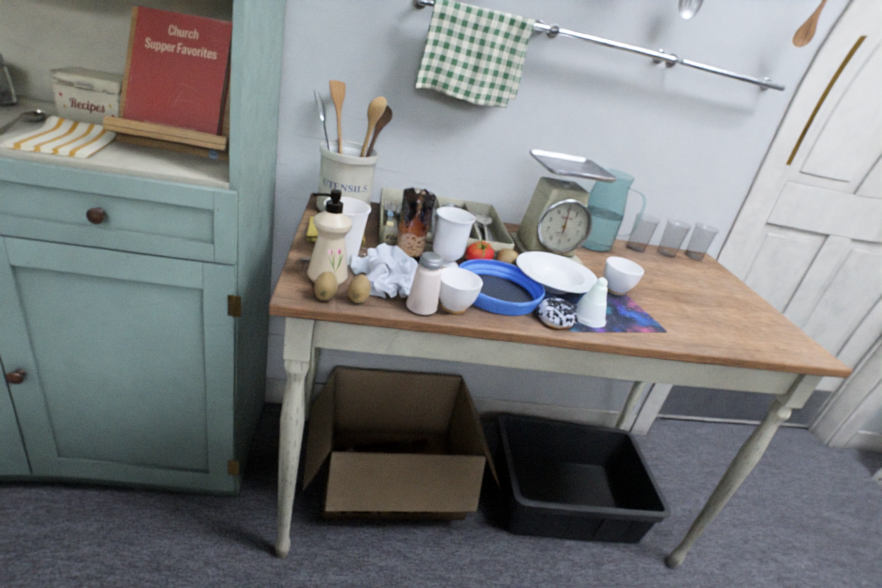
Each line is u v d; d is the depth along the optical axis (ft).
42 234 3.002
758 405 6.635
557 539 4.691
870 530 5.575
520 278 3.531
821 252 5.532
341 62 3.955
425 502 4.265
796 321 5.988
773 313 3.993
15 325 3.287
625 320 3.375
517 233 4.268
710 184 4.722
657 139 4.469
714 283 4.313
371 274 3.078
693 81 4.244
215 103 3.197
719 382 3.494
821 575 4.900
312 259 2.966
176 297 3.316
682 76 4.217
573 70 4.128
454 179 4.489
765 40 4.121
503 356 3.220
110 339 3.430
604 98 4.258
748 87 4.302
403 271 3.137
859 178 5.162
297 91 4.030
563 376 5.726
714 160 4.608
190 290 3.300
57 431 3.790
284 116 4.114
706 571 4.646
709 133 4.479
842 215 5.321
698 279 4.321
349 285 2.864
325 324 2.989
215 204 3.009
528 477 5.273
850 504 5.845
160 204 3.006
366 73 4.009
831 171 5.074
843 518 5.624
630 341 3.146
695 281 4.266
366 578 4.024
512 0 3.840
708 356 3.194
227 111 3.298
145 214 3.028
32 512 3.939
